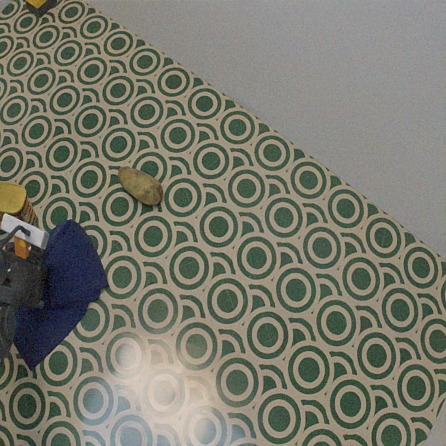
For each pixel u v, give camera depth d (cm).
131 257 108.8
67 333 101.6
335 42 92.0
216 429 94.4
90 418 94.9
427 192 99.5
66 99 126.5
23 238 88.4
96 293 104.4
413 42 79.9
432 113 86.4
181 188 115.5
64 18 139.0
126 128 122.4
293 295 105.2
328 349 100.5
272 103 116.2
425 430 93.2
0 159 119.4
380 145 100.9
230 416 95.4
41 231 88.4
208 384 97.9
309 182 116.0
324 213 112.8
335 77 97.7
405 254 108.7
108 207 113.7
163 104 125.2
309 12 91.4
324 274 107.0
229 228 111.4
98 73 129.8
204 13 111.4
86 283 103.8
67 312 103.3
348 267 107.6
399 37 81.2
